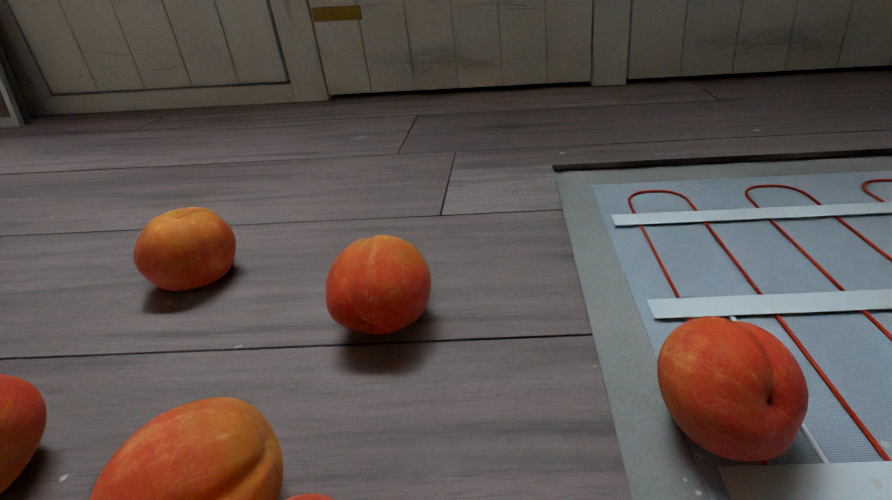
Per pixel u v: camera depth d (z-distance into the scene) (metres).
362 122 0.906
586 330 0.376
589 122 0.834
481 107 0.954
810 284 0.427
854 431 0.298
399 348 0.369
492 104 0.969
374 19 0.992
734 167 0.661
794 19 0.994
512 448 0.289
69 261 0.510
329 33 1.005
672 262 0.468
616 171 0.670
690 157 0.673
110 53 1.023
